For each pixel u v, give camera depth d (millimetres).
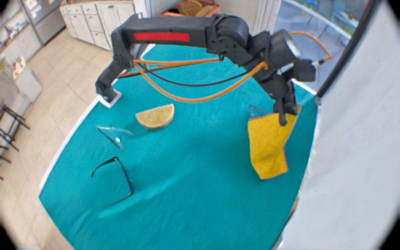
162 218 457
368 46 286
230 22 253
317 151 537
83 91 1711
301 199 458
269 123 497
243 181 518
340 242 162
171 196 495
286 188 498
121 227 429
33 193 1030
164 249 402
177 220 456
